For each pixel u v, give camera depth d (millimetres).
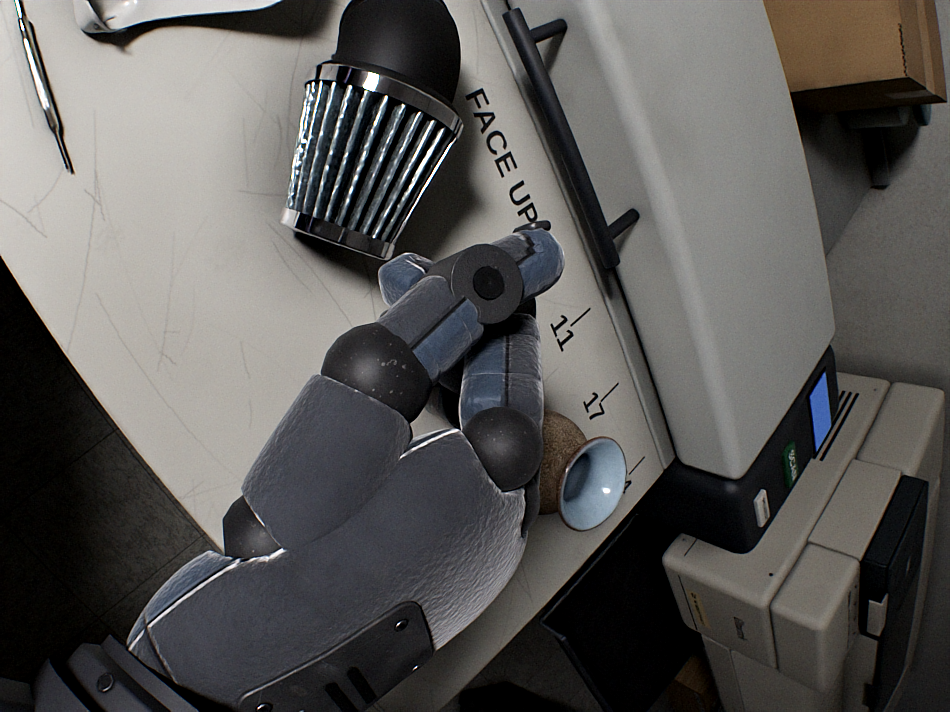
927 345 955
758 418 490
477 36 372
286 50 300
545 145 419
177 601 91
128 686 78
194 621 88
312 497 99
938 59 537
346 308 343
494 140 391
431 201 368
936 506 1049
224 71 282
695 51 382
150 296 276
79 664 82
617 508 518
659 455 549
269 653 90
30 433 939
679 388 476
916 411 923
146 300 275
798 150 491
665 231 391
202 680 85
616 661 1431
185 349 290
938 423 911
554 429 384
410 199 291
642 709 1565
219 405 304
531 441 116
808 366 547
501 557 121
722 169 413
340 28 296
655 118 361
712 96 398
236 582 92
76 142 243
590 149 395
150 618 90
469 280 121
